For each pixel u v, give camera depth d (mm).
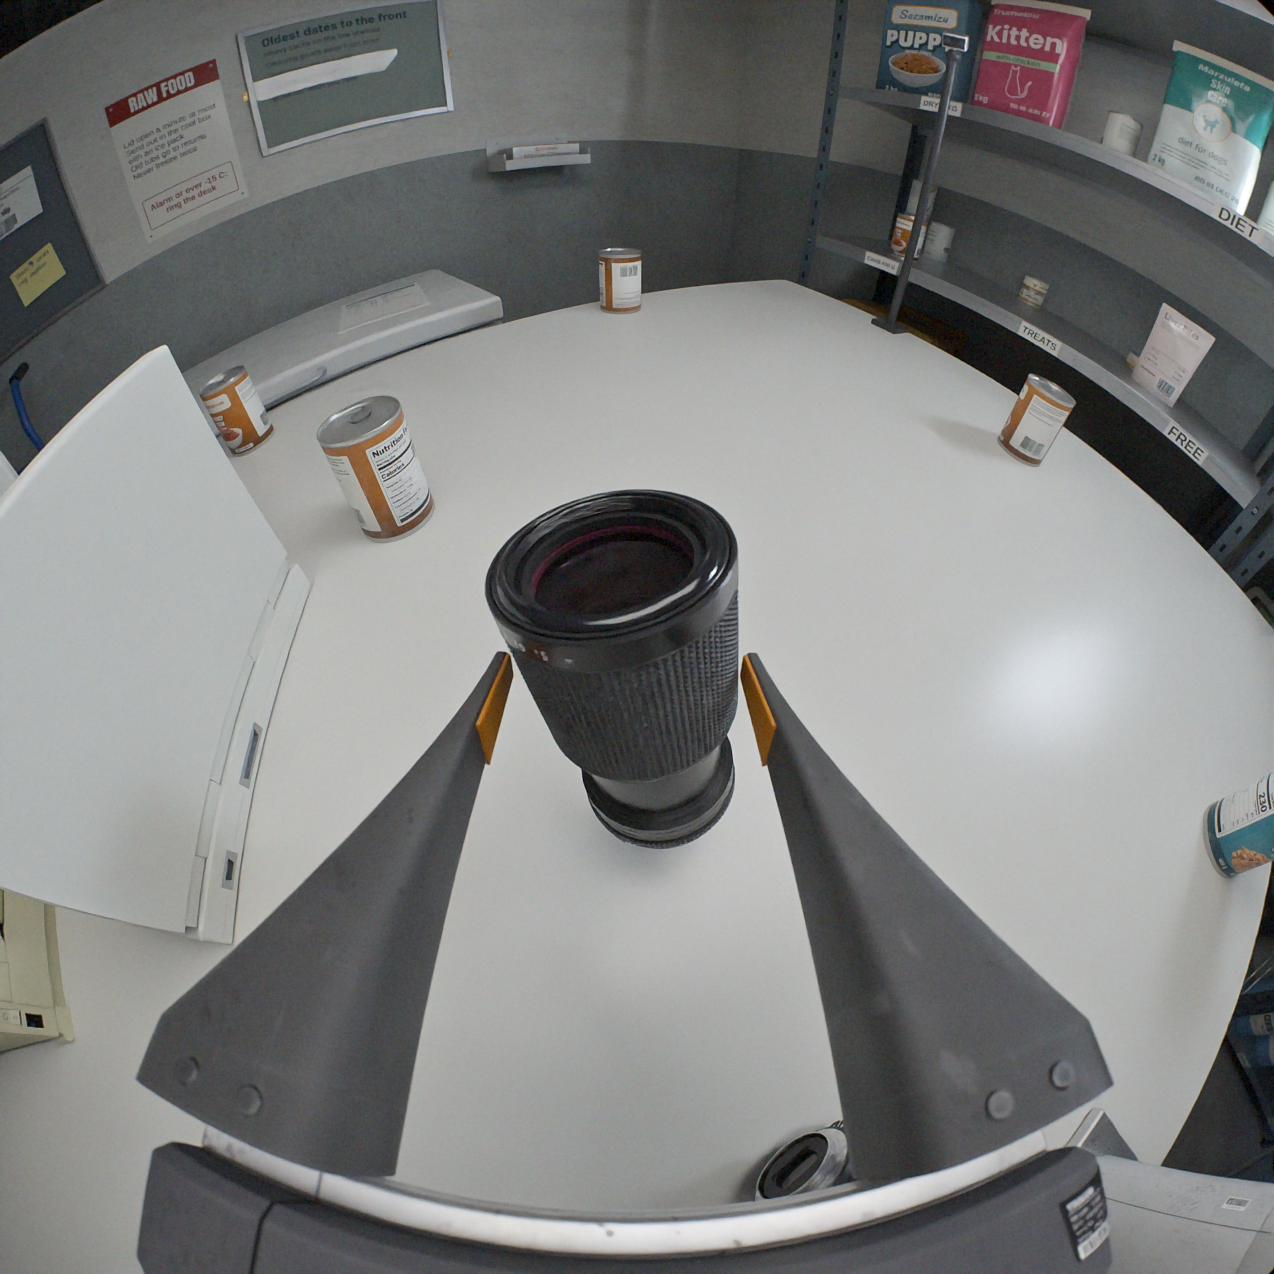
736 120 1123
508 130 896
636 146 1098
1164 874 210
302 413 570
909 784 274
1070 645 335
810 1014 201
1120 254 546
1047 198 609
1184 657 325
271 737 289
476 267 1209
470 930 228
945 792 269
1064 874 227
